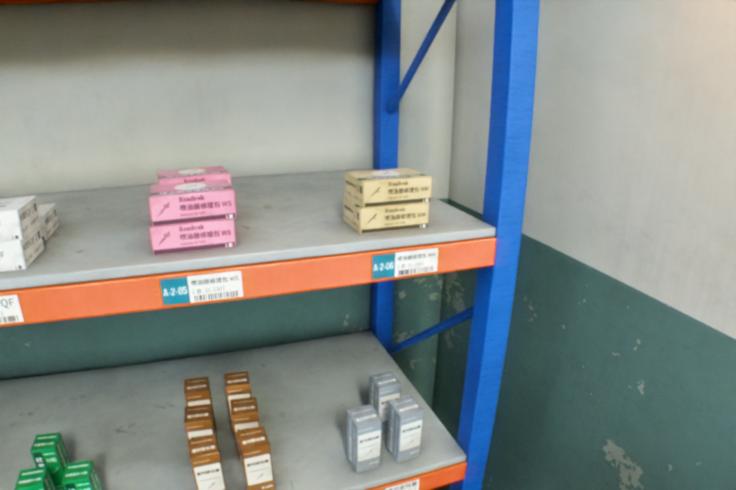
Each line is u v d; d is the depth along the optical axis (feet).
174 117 2.756
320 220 2.034
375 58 3.011
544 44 2.378
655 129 1.809
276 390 2.893
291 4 2.779
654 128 1.813
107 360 3.057
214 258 1.598
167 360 3.211
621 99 1.957
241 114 2.890
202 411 2.205
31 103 2.438
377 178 1.842
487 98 2.945
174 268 1.559
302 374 3.069
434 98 3.294
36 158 2.537
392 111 3.009
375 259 1.794
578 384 2.395
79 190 2.621
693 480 1.721
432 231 1.902
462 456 2.355
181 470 2.204
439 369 3.987
